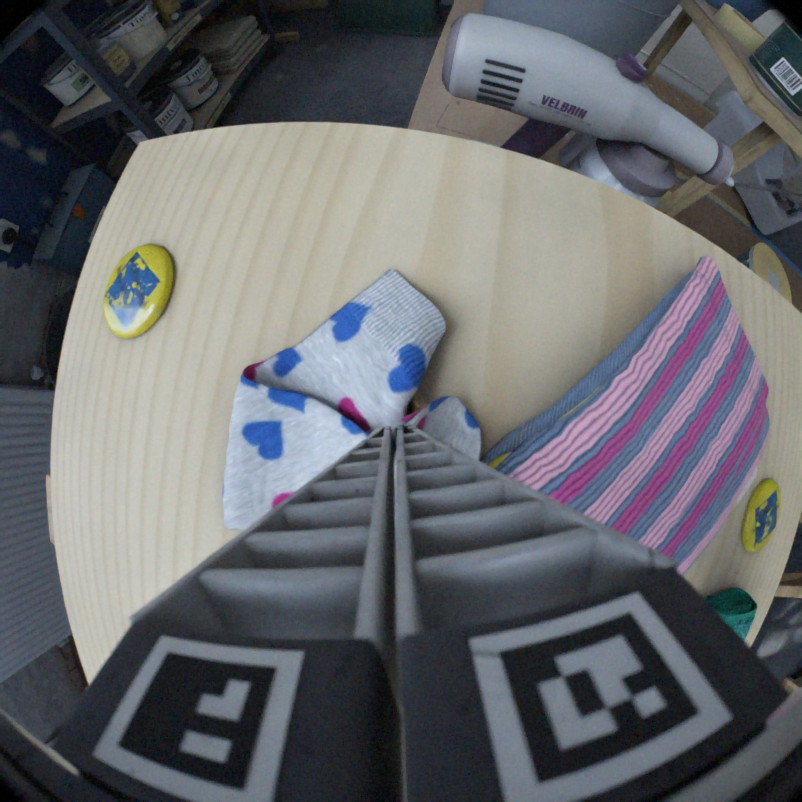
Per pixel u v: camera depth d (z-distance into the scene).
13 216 0.447
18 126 0.287
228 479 0.146
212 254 0.156
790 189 0.621
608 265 0.159
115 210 0.154
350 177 0.157
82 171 0.577
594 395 0.133
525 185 0.158
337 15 0.894
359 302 0.154
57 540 0.155
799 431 0.163
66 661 0.760
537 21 0.198
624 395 0.127
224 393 0.157
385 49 0.900
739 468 0.145
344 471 0.086
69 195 0.576
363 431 0.133
